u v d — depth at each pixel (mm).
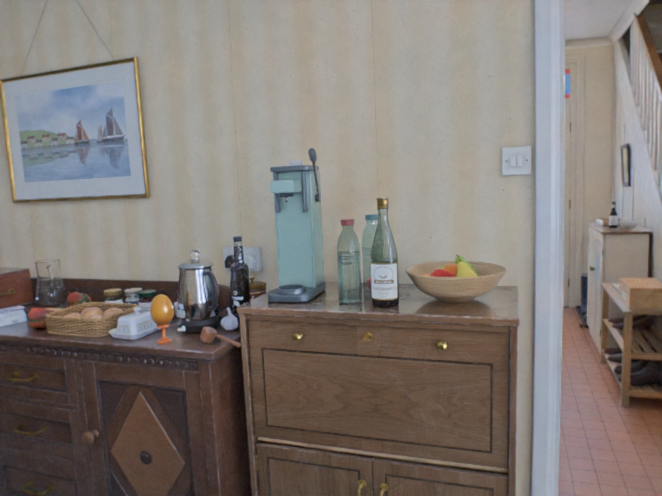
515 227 1650
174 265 2092
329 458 1515
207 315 1659
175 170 2033
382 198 1416
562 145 1613
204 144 1976
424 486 1429
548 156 1573
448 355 1360
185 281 1646
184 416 1564
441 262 1635
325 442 1512
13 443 1829
